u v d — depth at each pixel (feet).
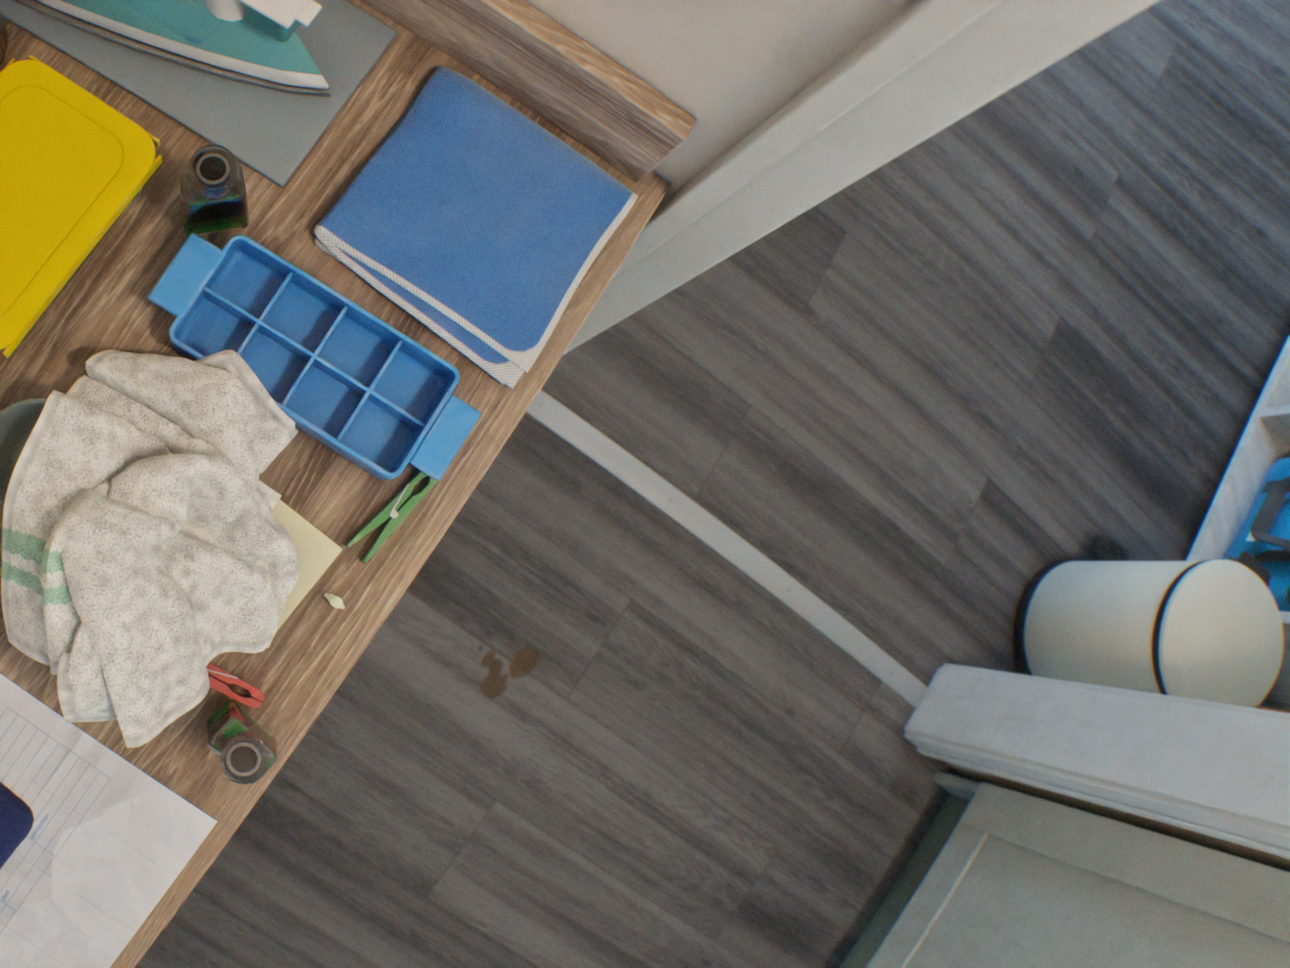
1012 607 5.291
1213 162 5.400
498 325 2.282
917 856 5.194
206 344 2.302
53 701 2.285
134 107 2.330
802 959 5.219
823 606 5.279
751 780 5.253
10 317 2.093
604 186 2.266
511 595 5.281
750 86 1.828
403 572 2.298
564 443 5.308
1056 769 3.969
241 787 2.281
